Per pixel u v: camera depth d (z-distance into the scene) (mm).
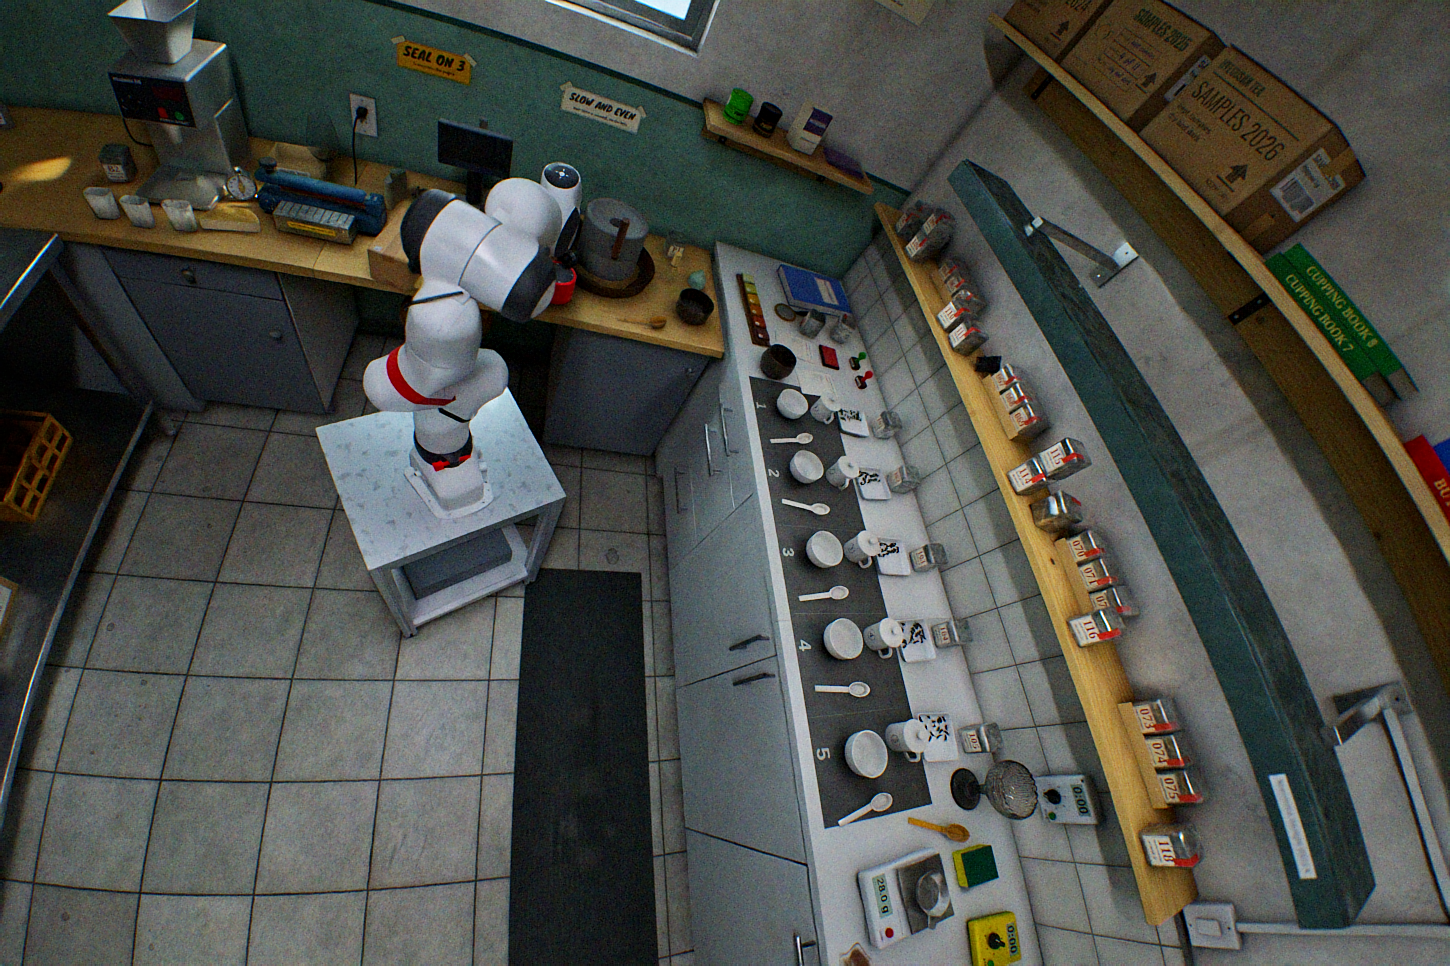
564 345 1724
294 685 1438
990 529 1320
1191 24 740
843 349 1837
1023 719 1160
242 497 1623
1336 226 694
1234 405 848
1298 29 706
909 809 1067
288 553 1603
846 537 1389
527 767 1577
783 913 1037
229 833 1202
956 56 1344
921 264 1541
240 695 1368
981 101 1463
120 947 965
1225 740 792
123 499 1463
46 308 1189
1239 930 681
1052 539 1092
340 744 1414
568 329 1661
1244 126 680
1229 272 851
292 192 1222
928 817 1074
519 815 1502
